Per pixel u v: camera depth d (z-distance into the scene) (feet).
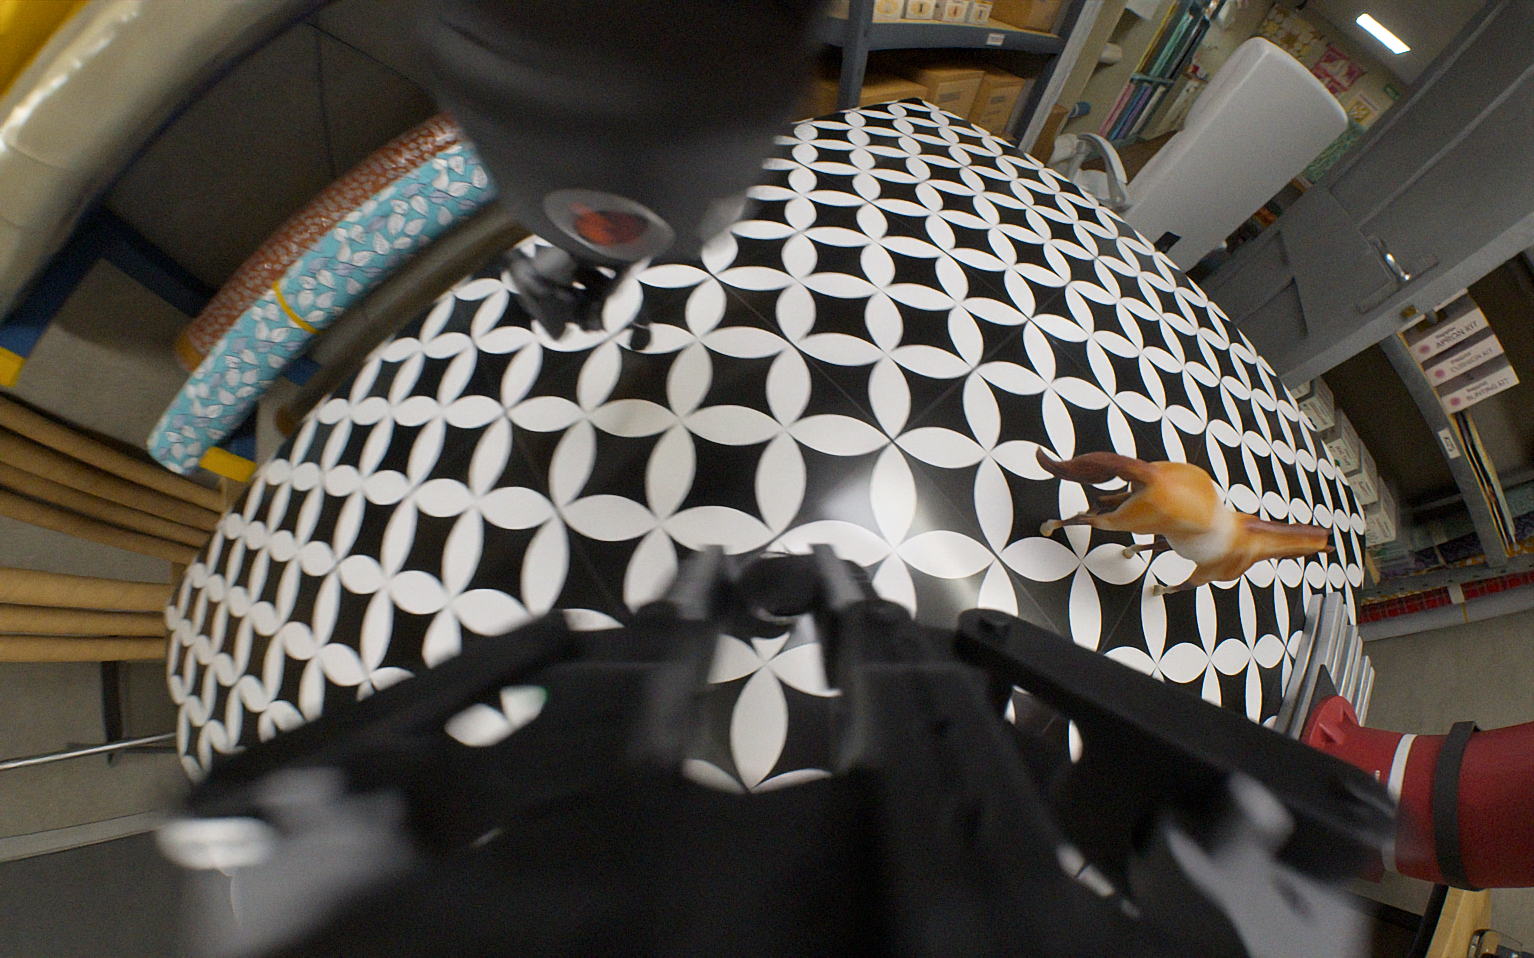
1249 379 1.082
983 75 2.216
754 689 0.810
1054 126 3.401
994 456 0.975
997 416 1.016
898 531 0.917
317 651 0.827
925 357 1.087
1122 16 2.826
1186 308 1.215
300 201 1.201
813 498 0.951
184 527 1.469
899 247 1.263
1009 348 1.100
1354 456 1.389
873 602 0.189
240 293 1.011
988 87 2.332
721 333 1.131
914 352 1.093
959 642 0.168
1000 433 0.998
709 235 0.241
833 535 0.919
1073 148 5.150
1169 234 2.511
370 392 1.147
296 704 0.765
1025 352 1.095
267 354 0.959
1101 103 4.377
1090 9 1.683
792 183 1.423
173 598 0.869
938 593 0.864
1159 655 0.763
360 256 1.040
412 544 0.940
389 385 1.149
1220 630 0.760
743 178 0.179
